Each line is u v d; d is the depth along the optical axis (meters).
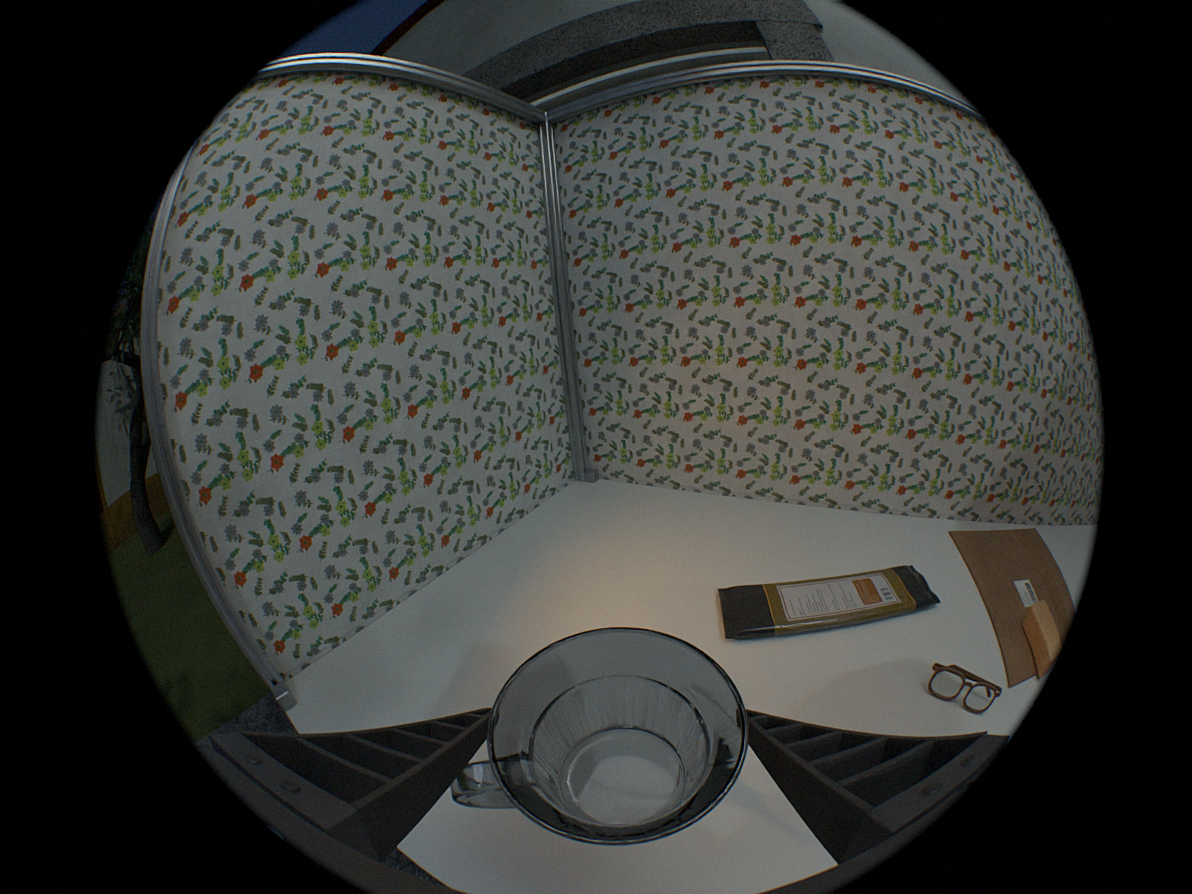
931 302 0.492
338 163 0.372
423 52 0.929
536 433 0.859
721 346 0.739
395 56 0.993
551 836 0.220
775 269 0.633
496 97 0.559
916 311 0.516
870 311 0.566
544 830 0.227
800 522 0.691
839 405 0.654
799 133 0.499
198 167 0.153
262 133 0.232
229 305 0.296
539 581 0.618
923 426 0.570
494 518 0.763
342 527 0.478
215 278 0.266
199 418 0.281
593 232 0.787
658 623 0.501
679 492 0.881
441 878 0.148
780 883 0.121
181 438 0.258
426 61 0.944
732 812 0.226
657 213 0.704
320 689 0.366
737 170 0.593
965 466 0.534
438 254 0.576
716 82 0.523
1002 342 0.420
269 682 0.318
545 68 0.779
